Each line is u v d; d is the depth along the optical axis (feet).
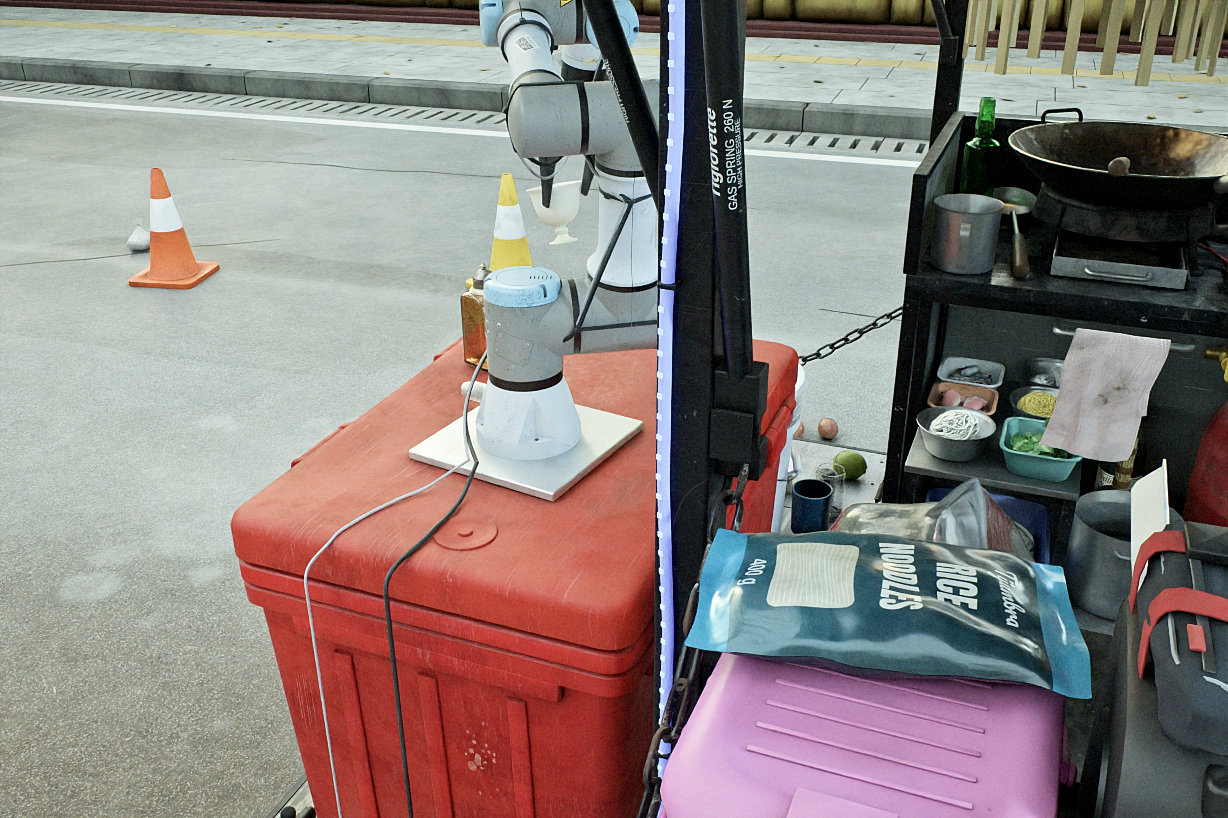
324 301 14.705
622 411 4.944
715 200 2.512
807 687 2.414
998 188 7.072
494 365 4.421
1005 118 7.110
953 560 2.595
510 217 14.641
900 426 6.477
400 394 5.115
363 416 4.930
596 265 4.317
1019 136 6.640
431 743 4.341
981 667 2.335
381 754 4.507
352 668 4.324
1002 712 2.347
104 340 13.594
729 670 2.468
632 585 3.790
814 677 2.450
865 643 2.379
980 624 2.409
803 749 2.255
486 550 3.976
